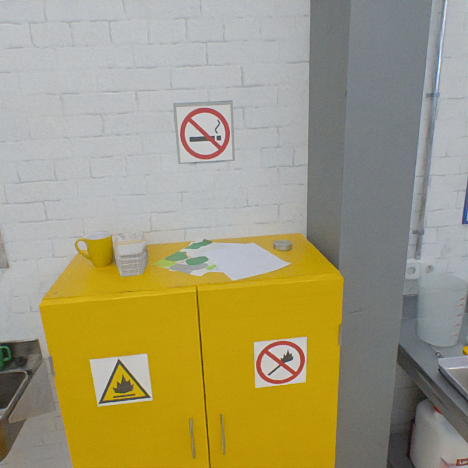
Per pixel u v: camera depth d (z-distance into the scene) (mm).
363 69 1082
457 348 1513
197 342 1153
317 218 1428
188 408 1218
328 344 1209
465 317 1729
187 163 1443
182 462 1278
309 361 1220
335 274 1168
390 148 1157
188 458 1276
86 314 1086
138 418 1207
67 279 1217
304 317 1171
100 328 1104
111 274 1240
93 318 1092
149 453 1252
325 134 1282
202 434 1254
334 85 1176
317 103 1336
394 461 1759
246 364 1196
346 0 1049
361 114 1118
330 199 1281
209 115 1401
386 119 1130
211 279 1167
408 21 1059
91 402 1171
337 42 1130
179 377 1181
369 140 1143
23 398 1395
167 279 1182
